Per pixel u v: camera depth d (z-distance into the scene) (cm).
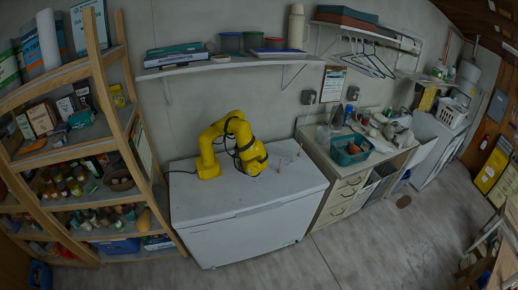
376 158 121.1
